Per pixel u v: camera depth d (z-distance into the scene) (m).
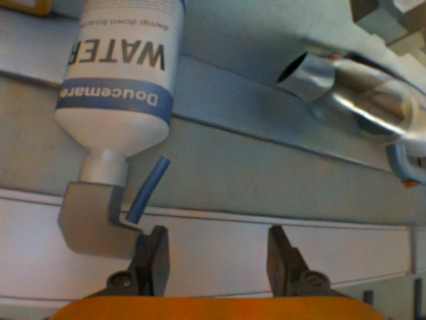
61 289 0.211
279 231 0.135
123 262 0.240
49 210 0.219
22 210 0.208
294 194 0.411
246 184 0.371
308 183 0.430
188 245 0.273
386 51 0.289
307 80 0.269
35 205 0.214
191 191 0.329
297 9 0.246
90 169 0.176
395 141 0.327
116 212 0.185
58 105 0.182
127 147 0.186
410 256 0.505
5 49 0.235
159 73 0.189
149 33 0.192
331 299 0.070
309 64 0.262
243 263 0.301
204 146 0.349
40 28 0.255
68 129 0.181
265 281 0.310
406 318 0.516
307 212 0.418
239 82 0.370
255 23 0.271
